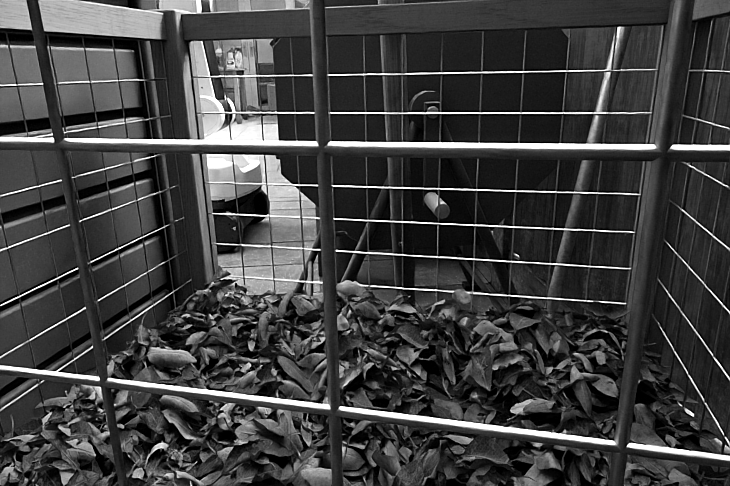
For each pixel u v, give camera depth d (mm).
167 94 781
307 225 2728
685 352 964
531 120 1103
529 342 640
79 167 744
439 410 564
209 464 482
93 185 772
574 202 1002
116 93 808
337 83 1048
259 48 12442
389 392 549
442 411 563
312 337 661
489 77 1070
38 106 675
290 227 2696
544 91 1088
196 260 855
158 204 918
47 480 444
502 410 563
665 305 710
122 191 831
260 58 12507
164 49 764
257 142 93
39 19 96
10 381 656
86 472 462
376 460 396
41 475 444
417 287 1937
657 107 652
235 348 655
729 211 852
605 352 608
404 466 405
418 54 1046
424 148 86
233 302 761
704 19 581
